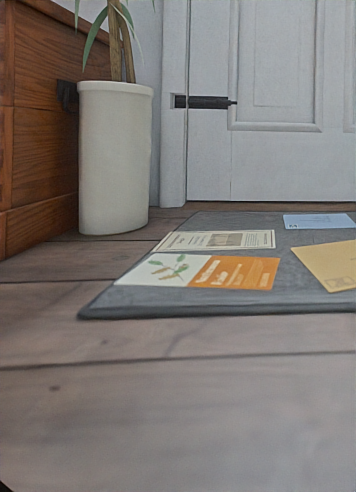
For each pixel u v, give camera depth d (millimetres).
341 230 646
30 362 274
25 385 249
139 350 288
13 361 275
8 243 487
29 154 532
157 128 844
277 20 876
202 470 189
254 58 872
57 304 362
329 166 884
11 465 187
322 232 630
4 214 479
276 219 719
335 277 428
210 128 857
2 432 209
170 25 828
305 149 878
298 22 880
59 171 601
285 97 878
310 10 891
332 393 244
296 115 886
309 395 242
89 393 242
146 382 252
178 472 188
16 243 501
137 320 333
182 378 256
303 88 887
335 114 885
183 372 263
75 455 196
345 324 334
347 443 206
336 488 181
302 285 406
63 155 611
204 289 389
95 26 625
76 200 637
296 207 848
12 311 349
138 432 211
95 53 705
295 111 884
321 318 344
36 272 442
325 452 200
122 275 423
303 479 185
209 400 236
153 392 243
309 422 220
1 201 484
